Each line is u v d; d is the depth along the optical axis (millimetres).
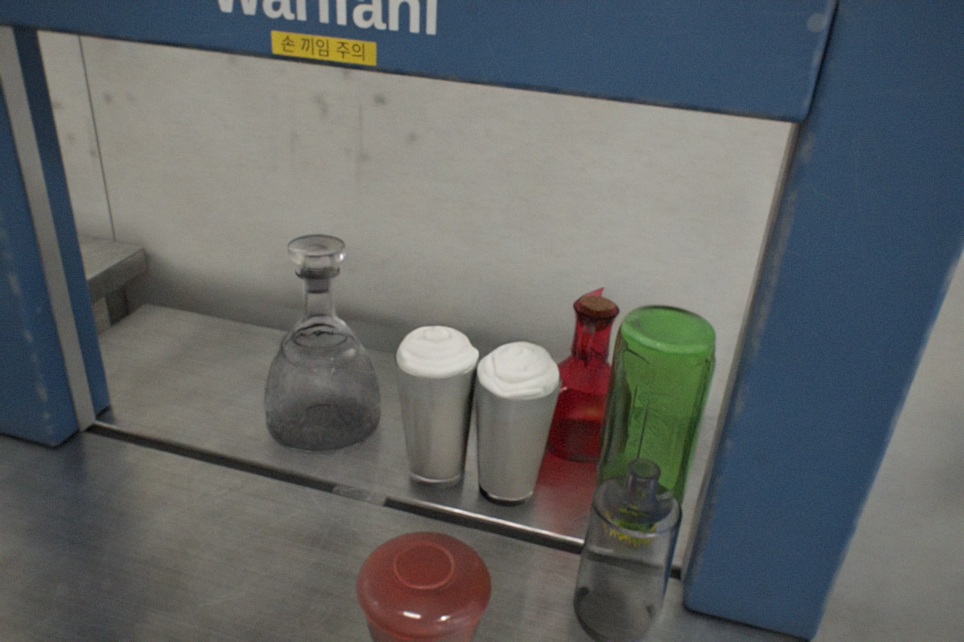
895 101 506
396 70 590
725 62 524
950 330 973
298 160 1118
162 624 703
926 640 1189
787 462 646
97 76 1148
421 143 1055
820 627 742
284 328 1262
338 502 853
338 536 809
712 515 691
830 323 584
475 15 555
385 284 1171
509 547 809
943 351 987
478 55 567
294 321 1250
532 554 803
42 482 853
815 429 626
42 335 849
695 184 979
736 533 692
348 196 1122
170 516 820
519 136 1013
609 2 527
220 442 931
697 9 514
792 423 629
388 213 1116
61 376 888
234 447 924
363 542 804
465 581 651
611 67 545
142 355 1086
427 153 1059
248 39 610
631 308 1078
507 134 1017
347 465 908
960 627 1162
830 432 623
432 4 559
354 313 1210
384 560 666
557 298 1103
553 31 545
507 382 782
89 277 1149
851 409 610
